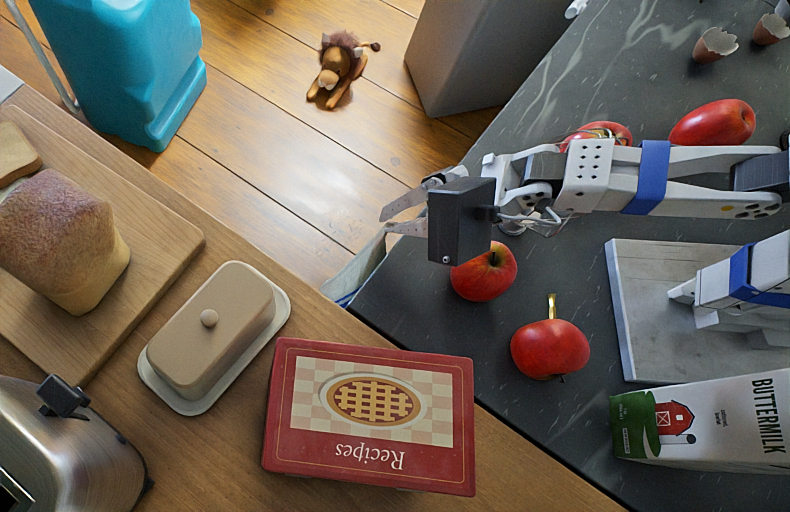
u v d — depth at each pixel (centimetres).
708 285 43.0
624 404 44.0
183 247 50.7
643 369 45.5
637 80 57.4
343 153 163.2
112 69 133.0
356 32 179.7
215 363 42.5
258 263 52.2
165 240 51.1
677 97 56.3
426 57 157.6
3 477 27.7
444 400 34.5
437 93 155.0
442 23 145.1
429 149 162.1
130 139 165.3
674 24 59.6
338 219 155.4
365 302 50.2
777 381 31.8
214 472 45.6
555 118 56.3
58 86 144.2
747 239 50.5
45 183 40.1
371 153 162.7
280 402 34.9
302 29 181.4
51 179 40.5
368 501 44.2
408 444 33.6
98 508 32.1
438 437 33.7
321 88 172.2
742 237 50.6
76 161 54.8
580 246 51.1
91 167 54.5
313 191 159.0
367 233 153.3
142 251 50.8
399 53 175.6
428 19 152.4
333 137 165.5
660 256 48.9
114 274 45.5
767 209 30.9
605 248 50.7
